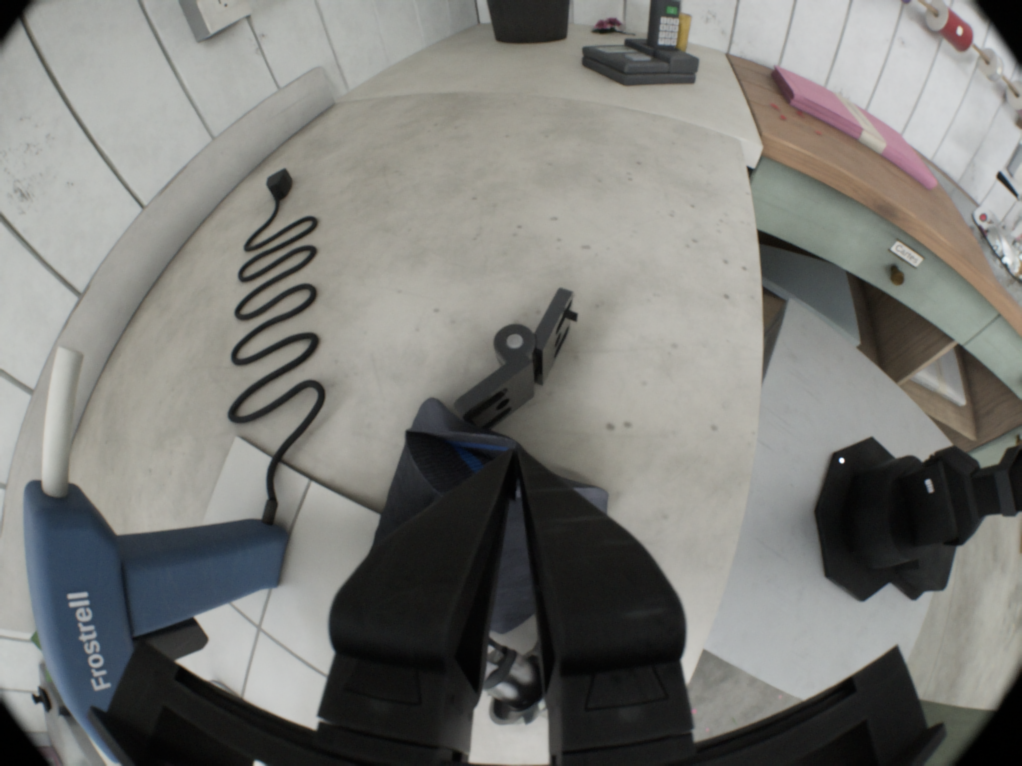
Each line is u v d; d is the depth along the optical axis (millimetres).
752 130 323
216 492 176
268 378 212
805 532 283
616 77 383
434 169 305
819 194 360
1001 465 75
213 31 198
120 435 212
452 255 247
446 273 240
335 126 407
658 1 295
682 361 193
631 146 300
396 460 184
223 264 290
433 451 152
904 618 184
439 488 133
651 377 191
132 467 195
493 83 412
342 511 168
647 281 221
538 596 77
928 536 159
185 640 85
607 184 271
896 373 554
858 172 288
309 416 188
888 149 305
